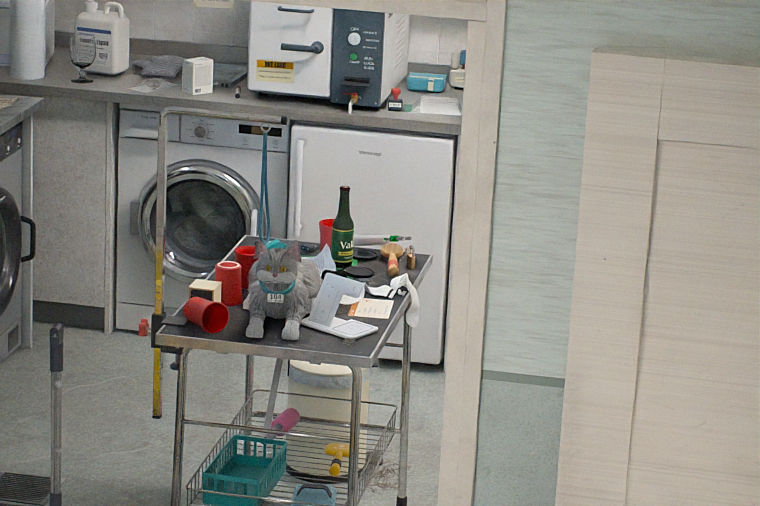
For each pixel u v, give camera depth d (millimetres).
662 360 3257
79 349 7557
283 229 7506
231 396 7203
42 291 7716
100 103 7470
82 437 6804
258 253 5471
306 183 7367
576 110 3309
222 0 7891
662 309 3234
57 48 8015
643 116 3143
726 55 3243
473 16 3293
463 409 3472
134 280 7666
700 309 3222
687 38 3246
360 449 6582
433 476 6648
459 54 7662
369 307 5740
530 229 3378
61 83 7487
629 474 3321
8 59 7694
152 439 6817
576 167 3335
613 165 3174
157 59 7797
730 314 3214
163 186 5440
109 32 7550
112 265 7666
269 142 7420
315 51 7251
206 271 7567
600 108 3154
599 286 3231
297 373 6486
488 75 3307
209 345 5443
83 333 7715
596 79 3143
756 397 3241
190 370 7415
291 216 7411
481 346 3436
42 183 7596
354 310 5710
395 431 6287
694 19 3236
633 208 3186
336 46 7276
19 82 7471
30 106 7156
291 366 6510
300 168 7294
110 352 7544
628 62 3126
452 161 7267
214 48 7927
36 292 7721
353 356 5380
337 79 7309
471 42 3305
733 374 3239
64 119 7512
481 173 3354
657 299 3232
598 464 3312
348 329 5532
